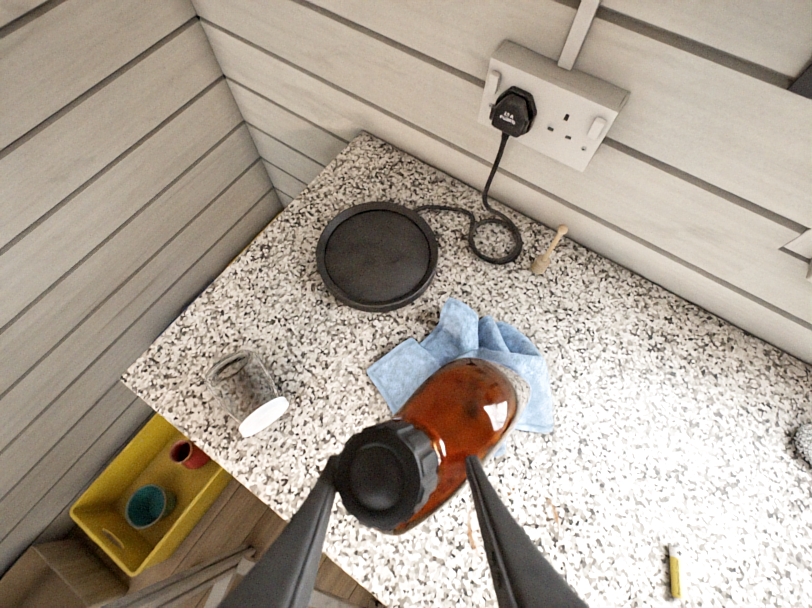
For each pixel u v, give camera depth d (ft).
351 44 1.905
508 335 1.786
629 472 1.602
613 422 1.680
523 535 0.354
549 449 1.636
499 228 2.072
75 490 3.800
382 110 2.152
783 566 1.475
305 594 0.313
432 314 1.875
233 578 3.597
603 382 1.749
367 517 0.411
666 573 1.464
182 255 3.370
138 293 3.191
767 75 1.121
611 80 1.357
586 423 1.678
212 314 1.870
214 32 2.476
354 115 2.309
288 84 2.449
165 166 2.800
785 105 1.140
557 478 1.592
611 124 1.377
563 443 1.645
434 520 1.530
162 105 2.556
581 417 1.688
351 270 1.908
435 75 1.762
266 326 1.847
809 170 1.227
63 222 2.424
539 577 0.308
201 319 1.859
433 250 1.943
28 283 2.440
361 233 1.993
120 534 3.822
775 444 1.648
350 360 1.783
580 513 1.542
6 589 3.548
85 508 3.793
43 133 2.104
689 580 1.456
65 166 2.273
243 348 1.804
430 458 0.432
